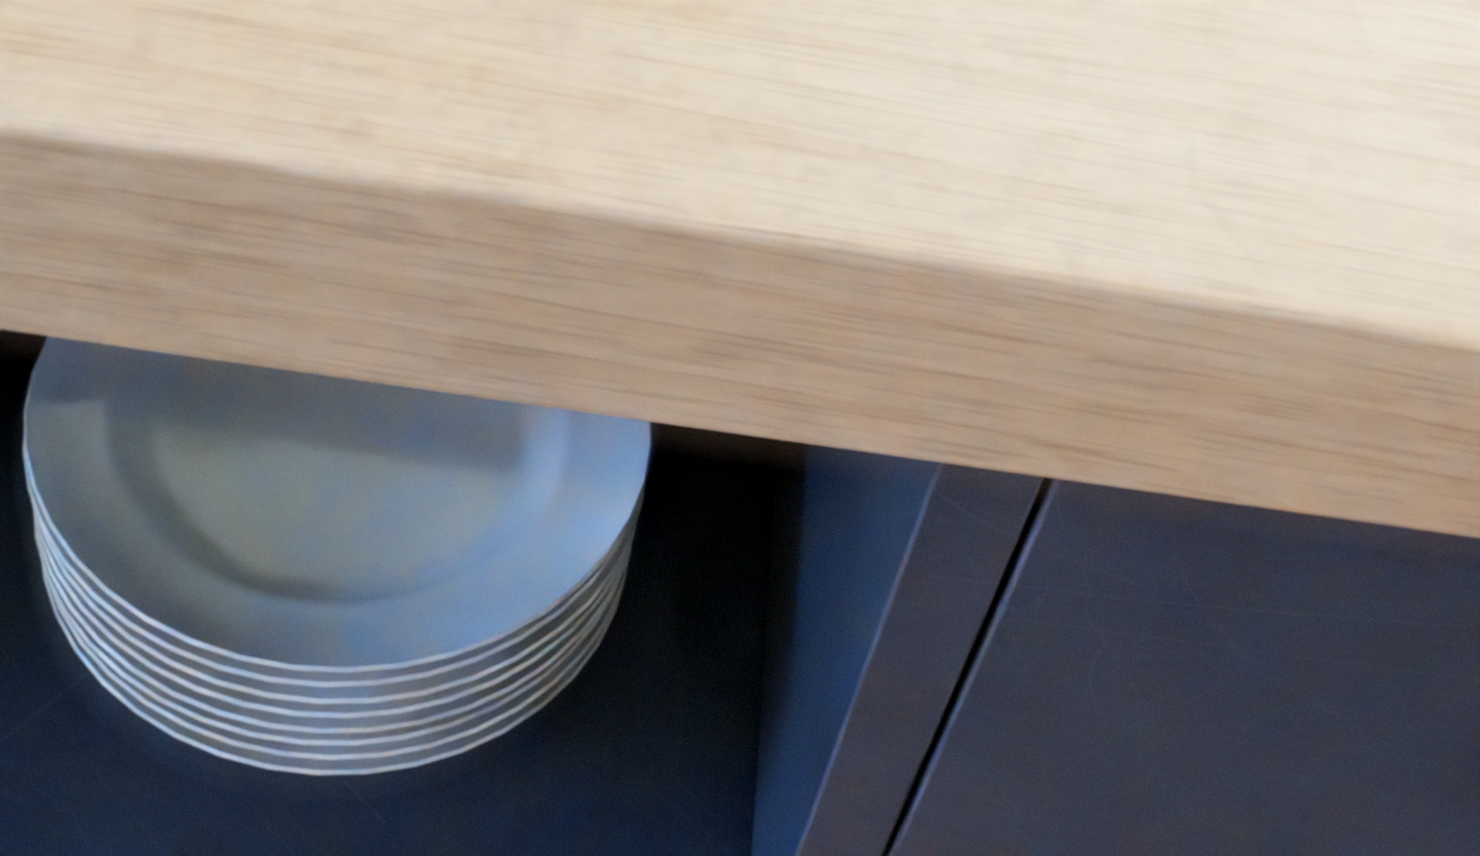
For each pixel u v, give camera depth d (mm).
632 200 307
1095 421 333
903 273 311
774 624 598
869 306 316
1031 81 337
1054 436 336
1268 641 413
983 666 424
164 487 551
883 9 343
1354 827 465
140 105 305
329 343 329
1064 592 404
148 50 313
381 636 522
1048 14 348
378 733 543
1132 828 469
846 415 335
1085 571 399
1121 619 410
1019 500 384
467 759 578
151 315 327
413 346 329
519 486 568
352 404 578
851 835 478
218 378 577
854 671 438
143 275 320
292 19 321
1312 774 449
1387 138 342
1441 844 469
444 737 553
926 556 398
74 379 557
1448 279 323
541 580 539
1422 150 341
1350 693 425
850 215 312
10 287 324
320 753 545
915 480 398
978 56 339
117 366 564
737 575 630
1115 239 317
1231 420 331
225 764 566
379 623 525
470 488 566
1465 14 367
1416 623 406
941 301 315
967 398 330
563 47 326
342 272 317
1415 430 330
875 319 318
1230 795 457
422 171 305
